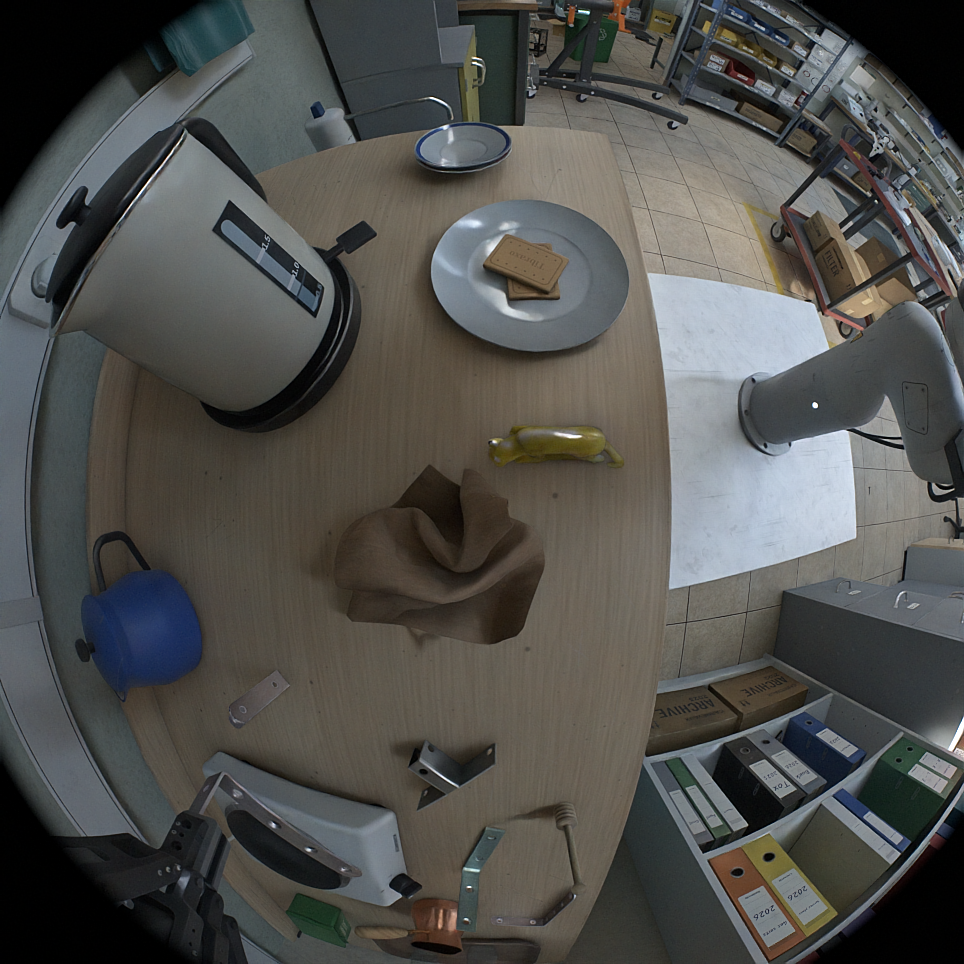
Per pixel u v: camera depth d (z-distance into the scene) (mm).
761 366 420
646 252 1201
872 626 622
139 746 184
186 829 51
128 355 113
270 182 276
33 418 106
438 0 316
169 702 246
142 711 212
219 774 106
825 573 1138
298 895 220
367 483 258
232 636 252
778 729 669
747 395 408
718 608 1136
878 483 1155
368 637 252
